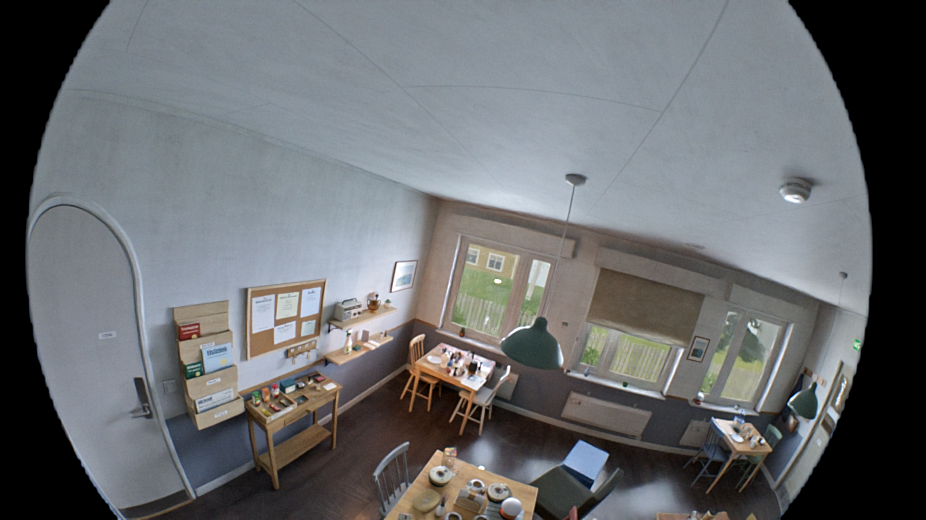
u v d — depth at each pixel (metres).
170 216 1.051
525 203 2.356
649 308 2.966
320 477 1.922
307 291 2.124
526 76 0.474
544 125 0.686
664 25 0.223
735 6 0.121
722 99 0.293
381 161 1.810
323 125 1.105
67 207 0.456
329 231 2.227
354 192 2.386
